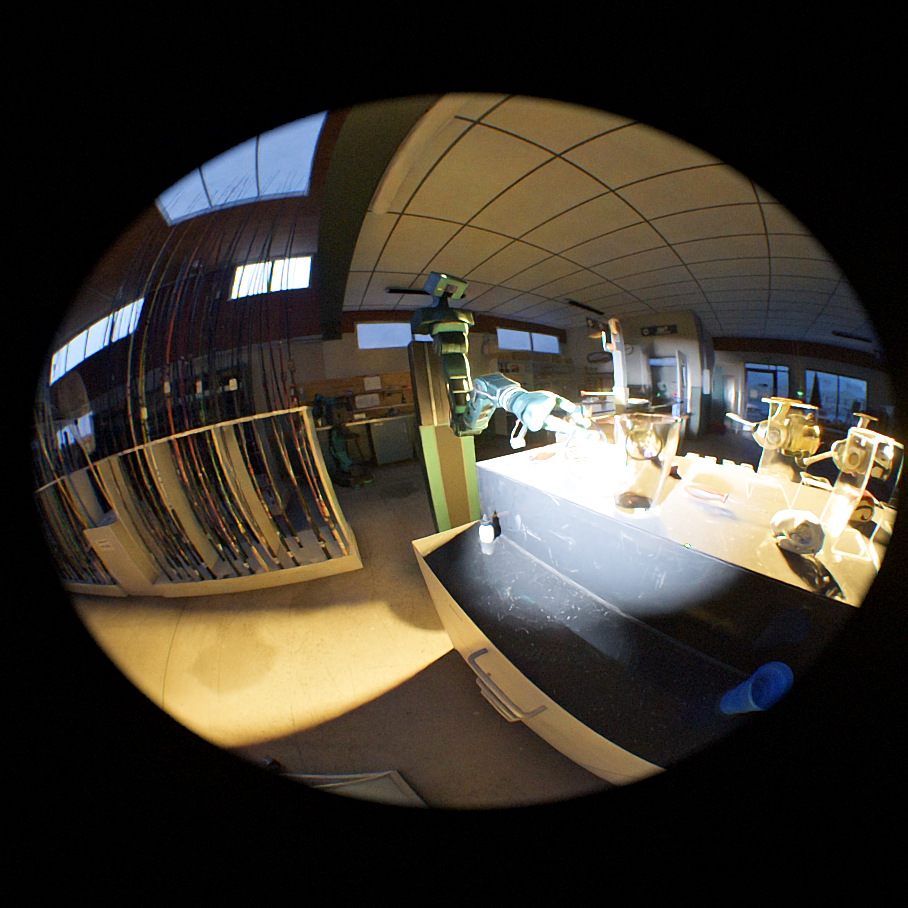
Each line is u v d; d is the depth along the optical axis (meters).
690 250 1.070
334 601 1.024
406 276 2.395
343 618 0.904
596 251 1.678
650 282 2.174
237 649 0.495
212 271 1.659
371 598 1.077
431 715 0.384
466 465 1.097
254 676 0.374
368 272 2.108
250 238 1.409
